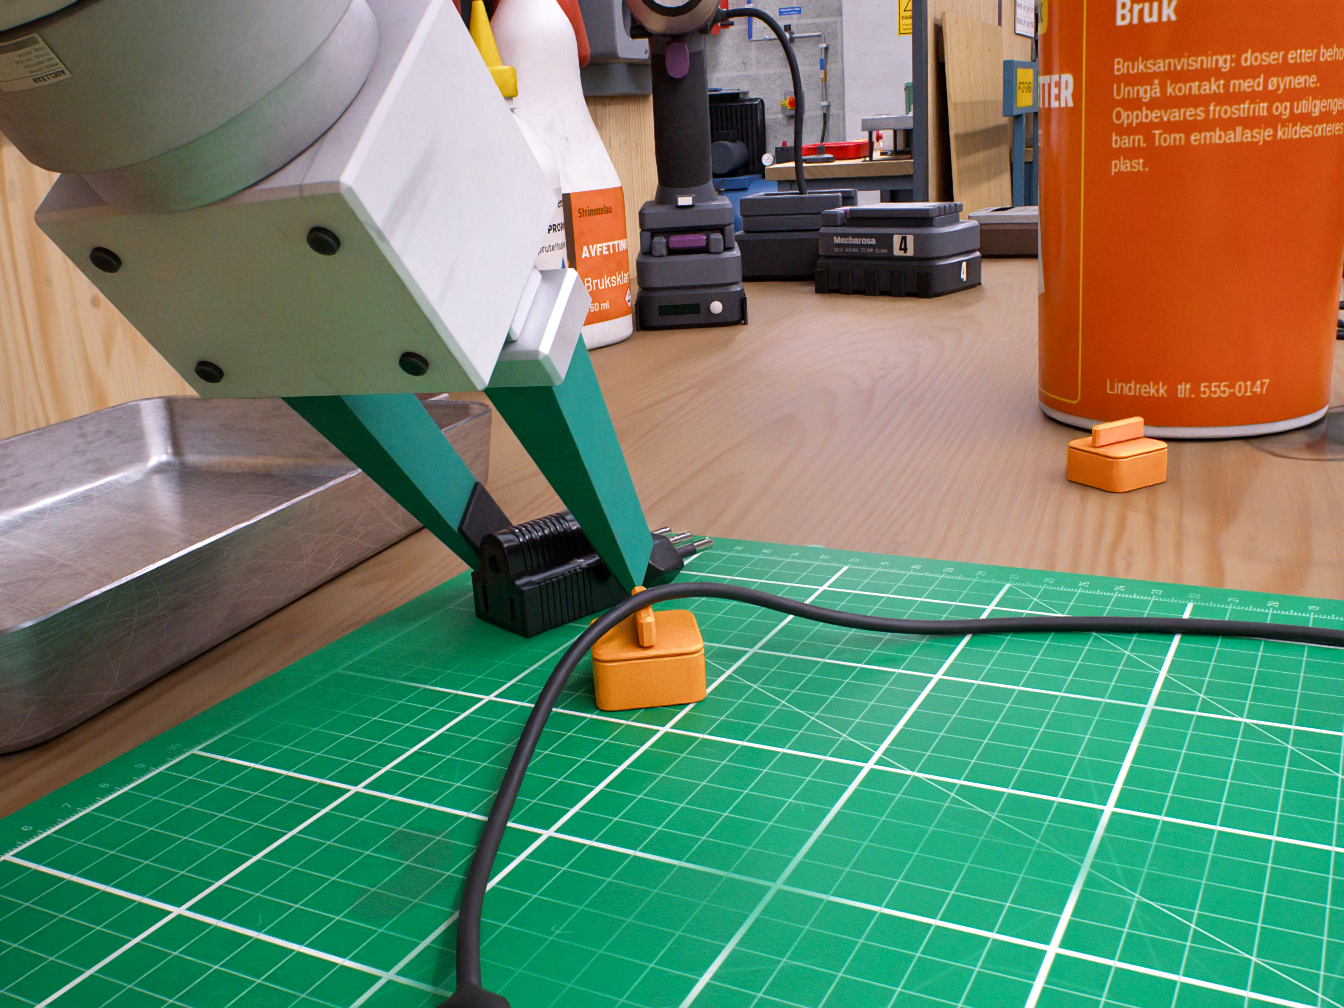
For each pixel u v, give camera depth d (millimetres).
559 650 360
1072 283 554
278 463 572
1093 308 547
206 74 219
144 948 238
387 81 248
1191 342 527
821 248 1031
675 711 319
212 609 377
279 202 241
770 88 7627
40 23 208
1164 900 233
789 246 1110
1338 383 628
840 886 243
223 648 386
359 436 341
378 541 455
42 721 324
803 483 518
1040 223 577
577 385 317
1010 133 3657
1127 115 515
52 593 431
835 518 471
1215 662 327
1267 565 399
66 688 328
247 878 258
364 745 311
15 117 225
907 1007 209
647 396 697
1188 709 303
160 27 212
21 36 208
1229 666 324
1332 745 283
